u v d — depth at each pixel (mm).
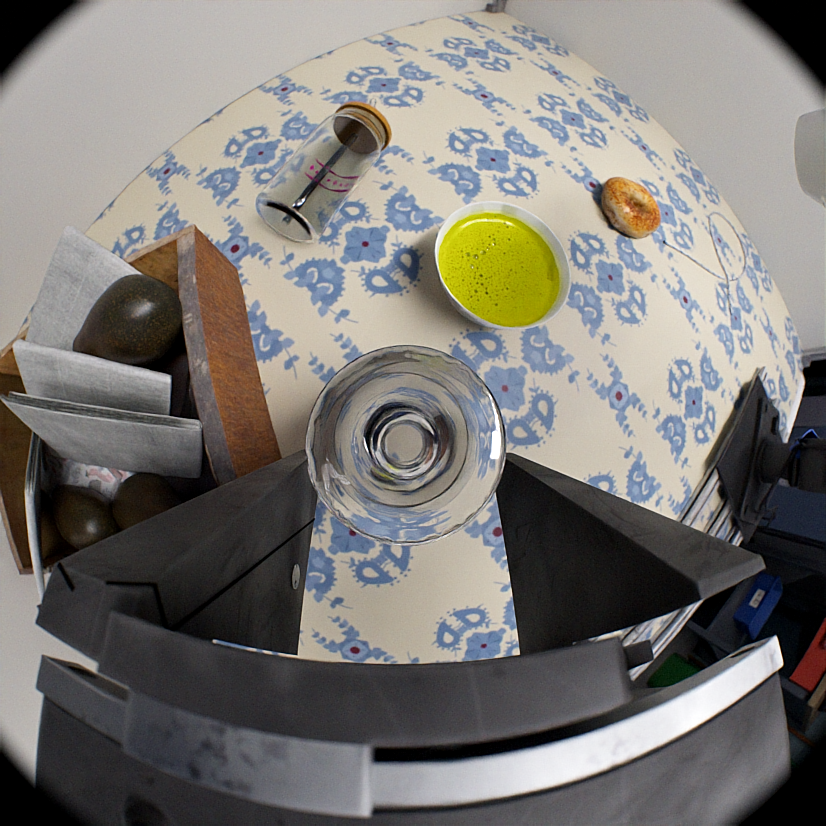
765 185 257
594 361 315
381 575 295
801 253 268
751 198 299
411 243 304
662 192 335
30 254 212
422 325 303
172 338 185
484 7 321
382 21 286
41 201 180
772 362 349
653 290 326
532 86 325
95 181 230
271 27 212
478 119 315
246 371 257
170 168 284
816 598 624
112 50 109
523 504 93
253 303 291
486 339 307
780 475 249
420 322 303
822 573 525
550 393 311
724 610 865
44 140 129
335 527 293
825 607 560
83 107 139
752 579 882
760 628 764
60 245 148
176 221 285
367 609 293
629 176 330
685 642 1084
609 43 272
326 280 297
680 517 317
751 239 353
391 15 280
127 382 179
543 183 318
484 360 306
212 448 190
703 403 329
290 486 85
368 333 299
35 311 156
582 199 321
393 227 303
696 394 328
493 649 301
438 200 307
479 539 302
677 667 979
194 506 55
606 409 315
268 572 65
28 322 262
